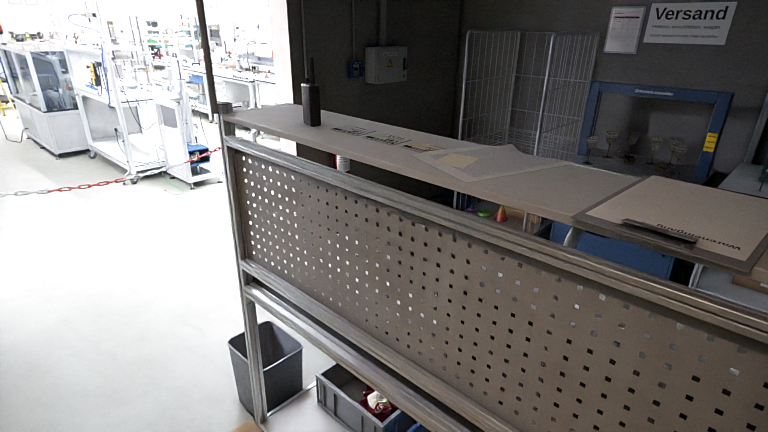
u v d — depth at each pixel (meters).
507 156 1.063
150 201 4.775
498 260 0.915
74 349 2.694
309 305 1.415
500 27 4.227
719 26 3.175
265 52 13.784
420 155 1.058
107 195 4.908
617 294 0.769
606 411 0.845
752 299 2.919
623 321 0.775
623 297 0.764
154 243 3.917
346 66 3.620
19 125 7.691
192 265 3.587
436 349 1.115
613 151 3.789
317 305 1.416
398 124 4.252
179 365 2.577
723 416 0.712
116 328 2.871
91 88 5.343
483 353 1.013
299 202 1.348
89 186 2.688
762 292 2.987
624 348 0.787
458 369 1.081
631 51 3.556
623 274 0.723
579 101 3.929
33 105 6.104
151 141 6.176
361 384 2.169
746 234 0.689
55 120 5.884
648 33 3.458
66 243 3.896
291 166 1.271
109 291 3.244
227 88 7.604
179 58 5.012
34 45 6.696
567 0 3.779
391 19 3.825
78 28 13.469
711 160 3.093
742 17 3.089
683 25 3.305
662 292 0.691
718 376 0.700
